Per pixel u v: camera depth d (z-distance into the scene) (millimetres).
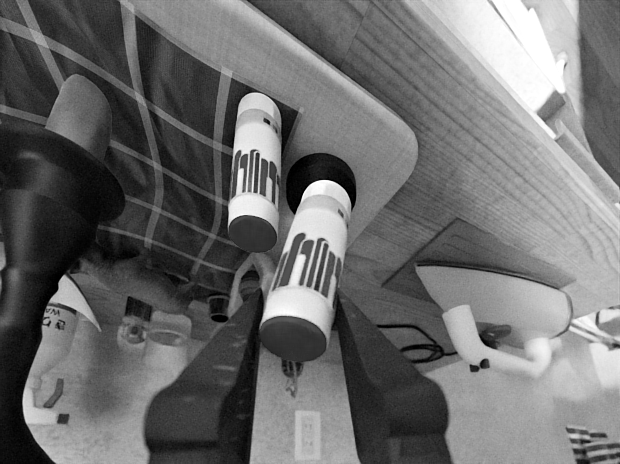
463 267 407
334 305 128
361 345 110
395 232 361
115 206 183
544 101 649
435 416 88
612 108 979
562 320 458
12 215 142
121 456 525
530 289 432
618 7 760
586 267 437
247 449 120
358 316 121
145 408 564
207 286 401
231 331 110
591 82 910
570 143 310
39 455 129
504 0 705
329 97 200
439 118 243
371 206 285
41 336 146
